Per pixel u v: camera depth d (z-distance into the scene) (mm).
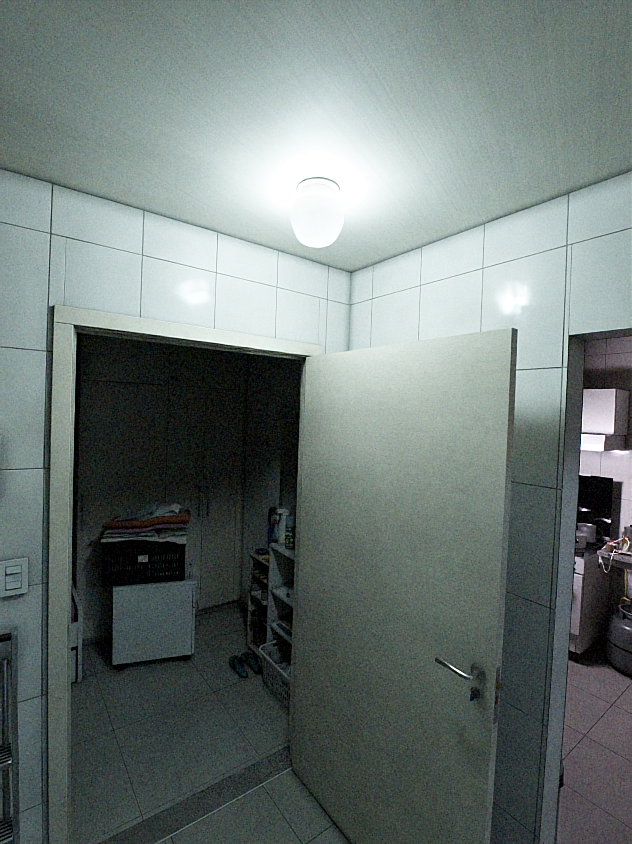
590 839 1746
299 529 2110
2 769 1258
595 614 3195
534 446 1418
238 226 1686
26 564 1376
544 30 770
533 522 1415
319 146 1153
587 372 3581
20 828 1390
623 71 852
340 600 1795
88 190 1429
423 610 1438
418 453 1469
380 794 1581
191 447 3490
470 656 1287
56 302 1409
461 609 1317
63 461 1429
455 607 1335
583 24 752
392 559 1558
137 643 2818
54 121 1075
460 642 1317
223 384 3642
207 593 3621
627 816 1854
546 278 1393
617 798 1947
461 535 1323
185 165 1265
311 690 1953
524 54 826
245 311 1839
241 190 1403
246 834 1739
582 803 1920
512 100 952
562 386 1348
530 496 1425
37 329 1380
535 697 1394
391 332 1962
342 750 1766
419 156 1181
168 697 2572
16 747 1294
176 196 1456
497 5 726
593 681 2858
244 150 1182
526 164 1195
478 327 1597
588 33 770
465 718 1295
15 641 1326
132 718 2381
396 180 1309
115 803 1850
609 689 2772
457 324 1673
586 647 3113
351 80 914
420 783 1429
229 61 873
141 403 3235
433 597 1405
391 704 1547
